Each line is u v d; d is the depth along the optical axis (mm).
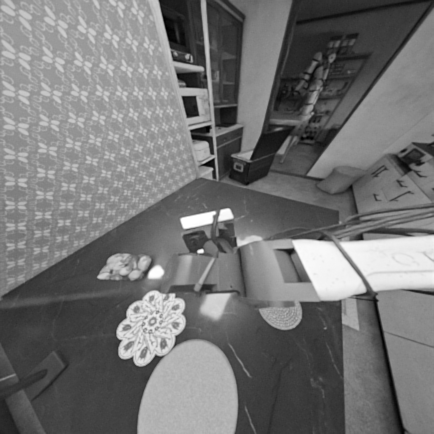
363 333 757
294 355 295
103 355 297
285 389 261
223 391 255
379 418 559
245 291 126
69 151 359
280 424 234
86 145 381
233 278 142
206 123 1180
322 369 280
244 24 1168
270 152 1672
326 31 2269
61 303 372
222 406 243
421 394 507
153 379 267
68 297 383
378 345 720
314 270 106
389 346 657
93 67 324
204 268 132
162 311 350
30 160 314
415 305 649
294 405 248
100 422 236
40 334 324
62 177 372
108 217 540
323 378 271
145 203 663
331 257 109
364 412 569
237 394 257
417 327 606
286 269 116
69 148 357
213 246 222
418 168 1030
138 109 444
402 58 992
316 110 3100
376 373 648
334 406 247
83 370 281
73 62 298
